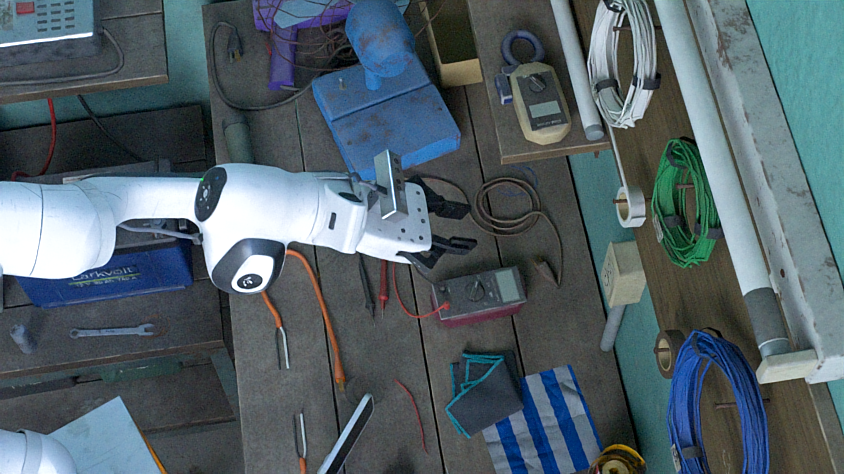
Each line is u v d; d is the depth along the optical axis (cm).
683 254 128.8
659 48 145.7
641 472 193.4
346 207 154.6
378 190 156.0
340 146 215.9
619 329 198.6
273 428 196.6
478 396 196.9
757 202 113.9
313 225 157.1
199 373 280.5
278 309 205.9
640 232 167.7
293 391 199.4
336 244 155.7
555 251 210.8
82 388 278.8
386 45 194.5
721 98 119.9
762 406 121.8
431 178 216.6
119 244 225.9
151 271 236.2
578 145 179.0
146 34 215.3
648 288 167.7
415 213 165.5
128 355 238.3
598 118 178.4
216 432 287.9
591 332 204.1
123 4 218.2
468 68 221.6
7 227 145.1
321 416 197.5
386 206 156.7
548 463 194.0
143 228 164.5
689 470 135.8
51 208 147.8
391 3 198.6
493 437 195.8
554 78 180.7
